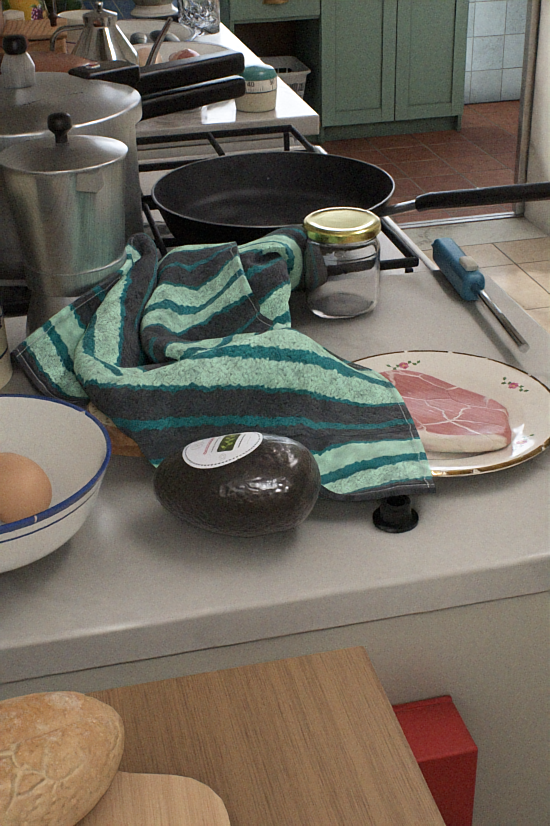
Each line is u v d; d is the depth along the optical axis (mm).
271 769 565
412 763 566
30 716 517
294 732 587
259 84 1662
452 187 4225
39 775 492
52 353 907
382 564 710
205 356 793
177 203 1282
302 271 1037
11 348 997
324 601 690
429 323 1021
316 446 803
